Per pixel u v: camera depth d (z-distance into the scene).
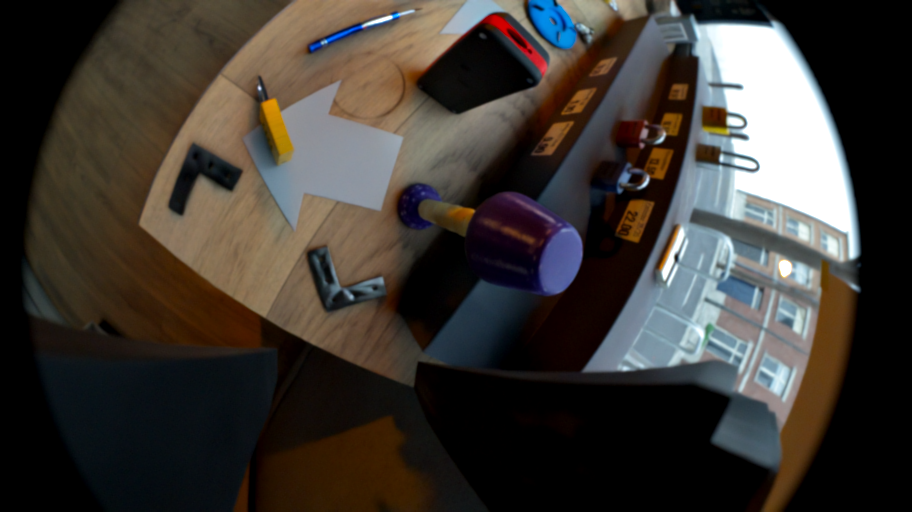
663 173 0.208
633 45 0.200
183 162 0.131
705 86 0.210
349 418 0.431
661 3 0.240
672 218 0.199
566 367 0.204
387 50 0.173
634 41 0.202
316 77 0.160
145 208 0.121
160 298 0.567
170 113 0.410
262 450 0.725
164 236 0.139
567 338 0.219
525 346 0.249
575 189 0.216
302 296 0.216
